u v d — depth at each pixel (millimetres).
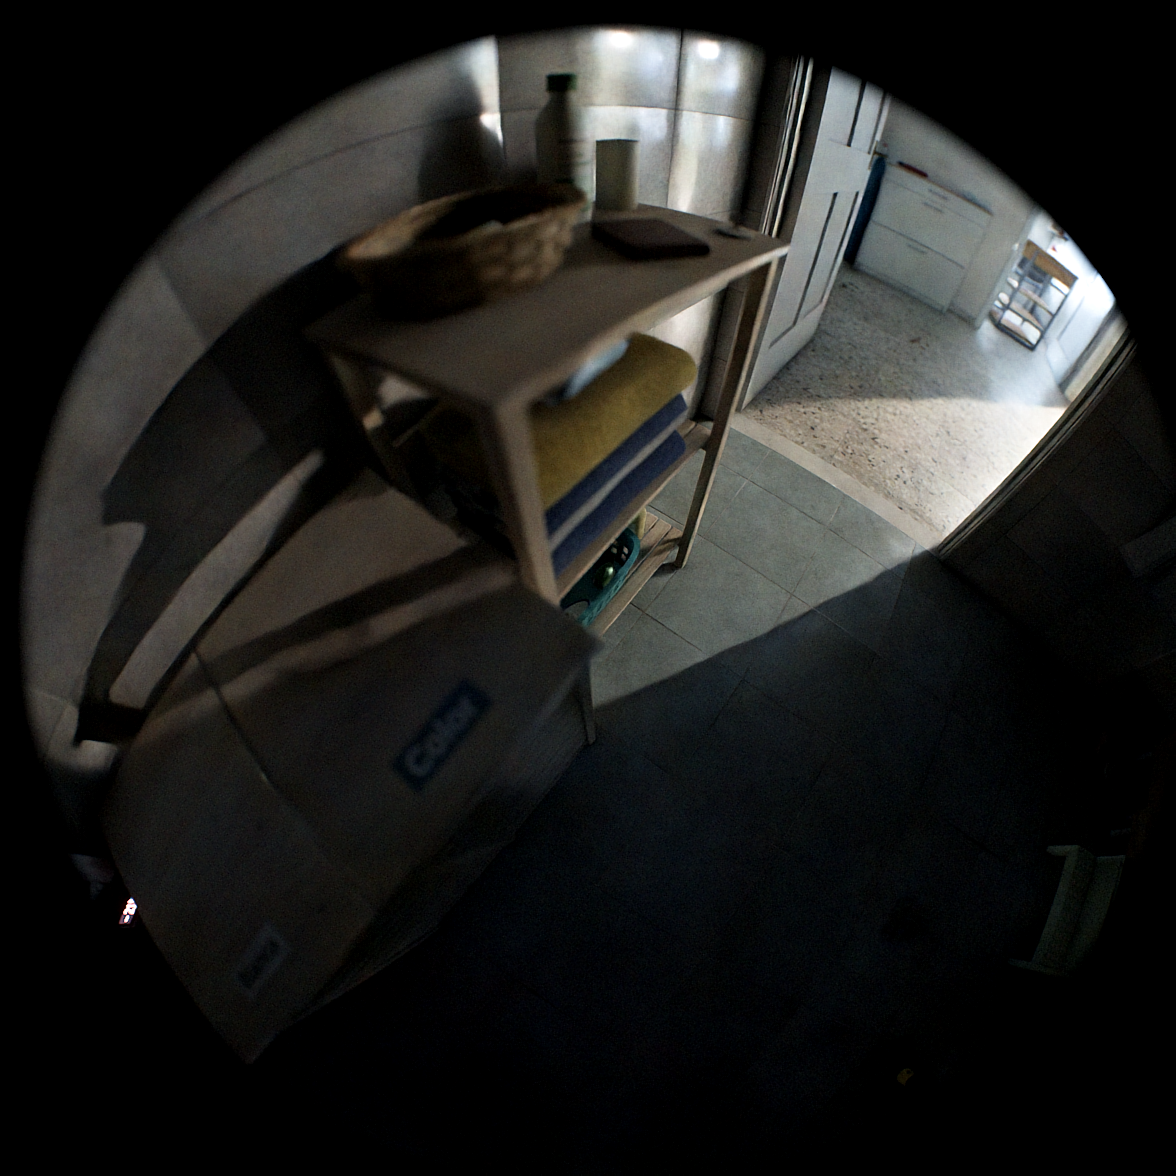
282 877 263
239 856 264
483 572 388
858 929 760
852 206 1053
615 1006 704
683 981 730
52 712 199
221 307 220
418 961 727
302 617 366
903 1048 576
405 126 213
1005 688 1011
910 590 1149
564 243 296
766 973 729
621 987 725
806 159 611
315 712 327
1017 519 888
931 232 1759
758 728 979
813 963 732
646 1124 547
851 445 1410
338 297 316
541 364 247
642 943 771
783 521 1238
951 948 702
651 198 543
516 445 282
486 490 485
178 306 182
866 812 884
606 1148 507
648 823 887
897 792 901
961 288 2077
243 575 411
